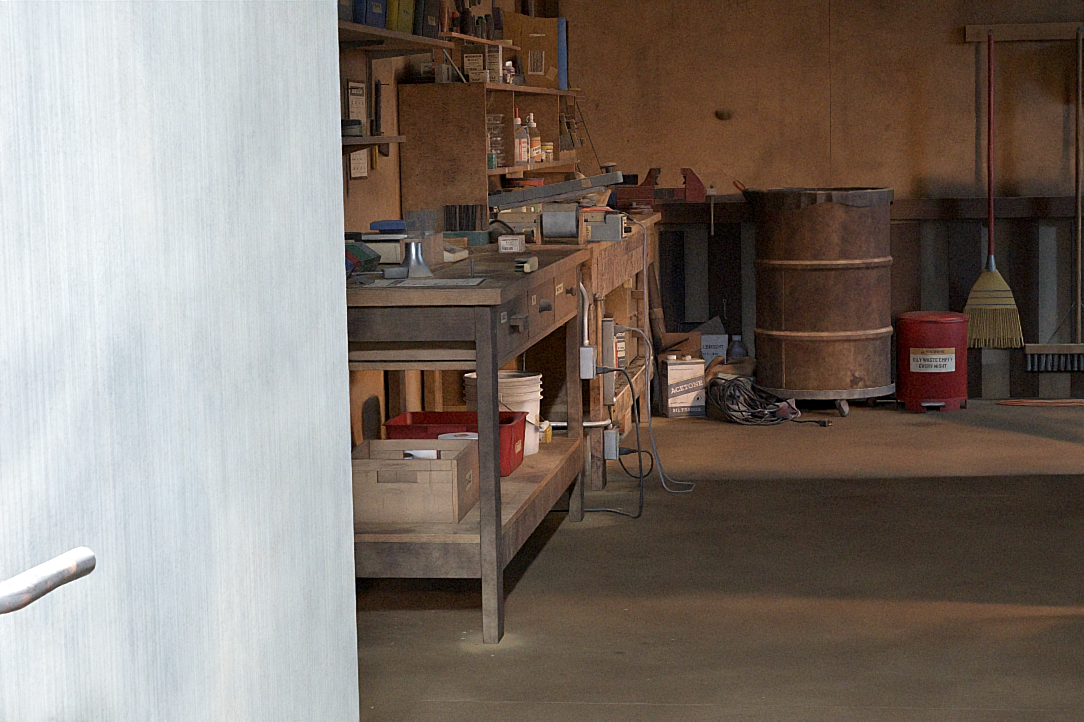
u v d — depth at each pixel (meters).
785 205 9.198
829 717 4.615
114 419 1.526
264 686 1.865
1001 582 5.920
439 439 5.815
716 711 4.681
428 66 7.357
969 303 9.640
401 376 7.022
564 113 9.398
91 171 1.486
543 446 6.767
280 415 1.913
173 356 1.645
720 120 9.814
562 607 5.731
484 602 5.333
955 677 4.922
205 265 1.718
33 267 1.389
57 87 1.428
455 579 6.117
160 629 1.615
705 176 9.849
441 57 7.824
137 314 1.571
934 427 8.927
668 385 9.360
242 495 1.807
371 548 5.359
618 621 5.555
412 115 7.245
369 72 6.795
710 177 9.847
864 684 4.879
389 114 7.125
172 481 1.641
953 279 9.724
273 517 1.892
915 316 9.415
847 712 4.650
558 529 6.845
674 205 9.844
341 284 2.112
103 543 1.505
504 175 9.393
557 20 9.117
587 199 9.105
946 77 9.656
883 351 9.337
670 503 7.272
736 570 6.157
